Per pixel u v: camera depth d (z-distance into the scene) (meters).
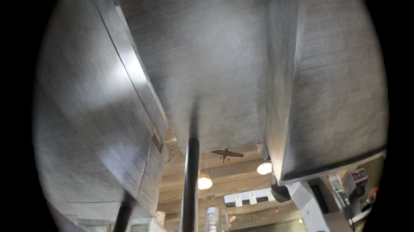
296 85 0.229
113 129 0.282
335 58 0.215
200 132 0.468
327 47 0.206
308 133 0.303
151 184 0.381
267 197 2.255
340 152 0.345
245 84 0.380
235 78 0.370
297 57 0.204
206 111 0.424
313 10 0.179
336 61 0.217
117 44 0.324
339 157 0.356
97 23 0.268
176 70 0.355
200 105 0.412
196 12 0.290
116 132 0.289
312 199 0.569
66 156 0.234
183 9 0.286
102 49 0.277
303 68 0.224
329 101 0.259
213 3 0.282
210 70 0.357
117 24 0.330
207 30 0.309
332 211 0.558
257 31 0.311
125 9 0.281
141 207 0.335
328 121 0.286
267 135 0.449
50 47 0.171
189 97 0.397
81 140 0.212
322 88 0.244
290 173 0.383
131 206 0.333
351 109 0.271
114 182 0.276
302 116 0.277
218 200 5.875
